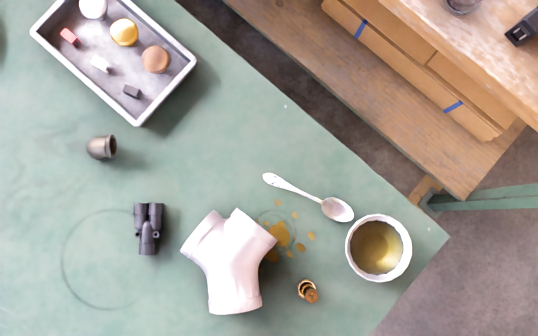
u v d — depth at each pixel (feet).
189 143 2.049
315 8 4.085
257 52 4.974
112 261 1.995
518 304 4.709
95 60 2.013
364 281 1.990
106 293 1.981
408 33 3.678
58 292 1.981
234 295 1.761
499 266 4.748
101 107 2.065
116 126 2.056
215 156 2.044
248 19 4.101
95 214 2.016
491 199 3.486
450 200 4.226
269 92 2.074
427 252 2.003
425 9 2.117
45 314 1.971
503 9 2.118
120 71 2.072
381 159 4.858
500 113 3.613
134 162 2.040
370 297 1.983
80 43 2.085
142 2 2.116
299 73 4.951
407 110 3.993
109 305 1.976
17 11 2.110
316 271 1.994
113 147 1.997
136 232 1.938
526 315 4.698
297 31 4.063
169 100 2.069
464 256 4.757
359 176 2.037
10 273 1.989
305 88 4.935
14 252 1.998
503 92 2.127
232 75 2.082
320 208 2.022
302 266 1.996
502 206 3.440
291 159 2.043
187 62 2.077
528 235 4.782
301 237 2.008
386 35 3.681
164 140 2.050
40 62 2.085
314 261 1.998
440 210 4.620
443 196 4.483
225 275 1.771
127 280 1.987
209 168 2.038
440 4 2.119
